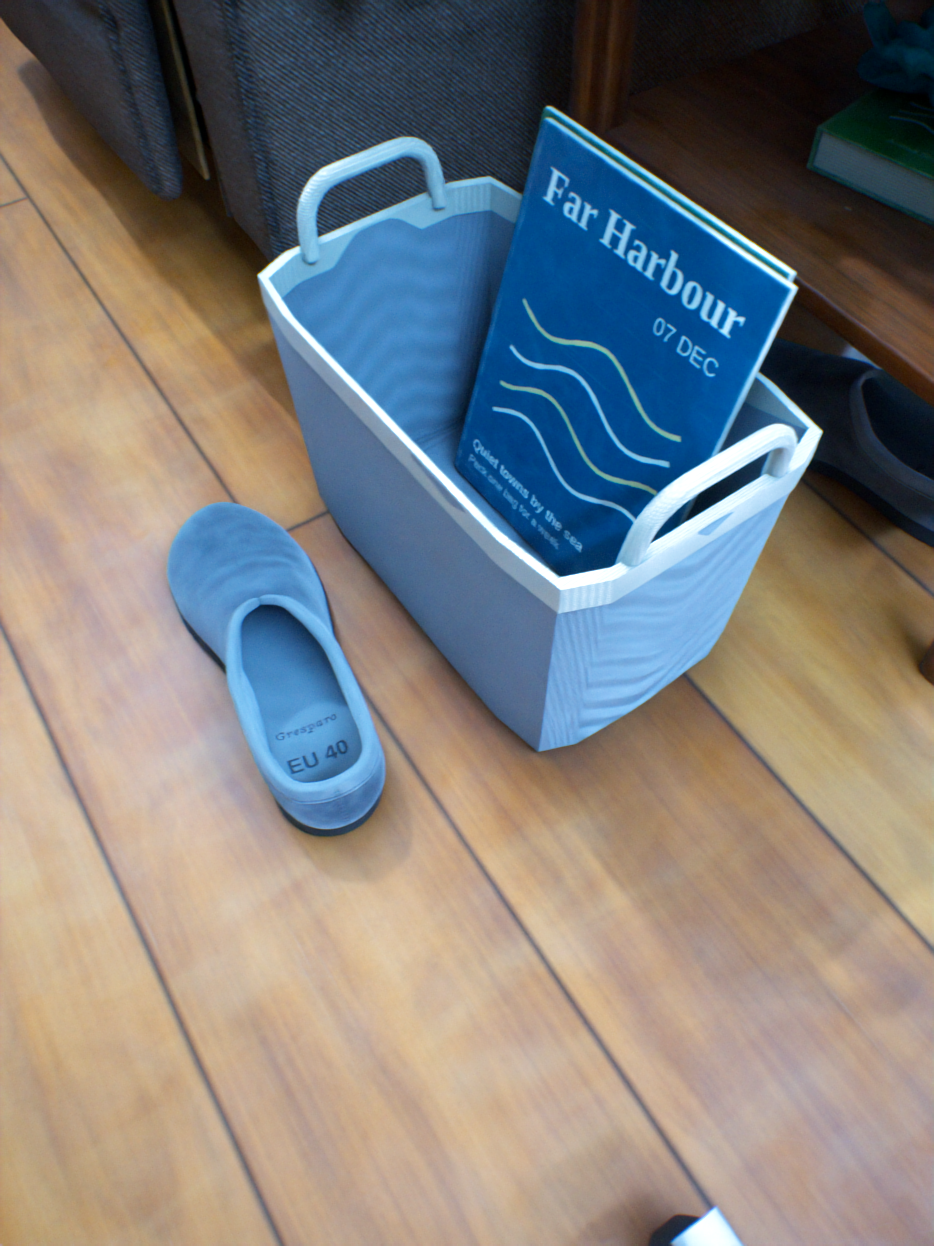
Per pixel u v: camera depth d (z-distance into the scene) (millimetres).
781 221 669
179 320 935
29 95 1170
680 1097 553
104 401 875
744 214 674
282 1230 520
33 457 838
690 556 531
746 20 878
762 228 665
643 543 482
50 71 957
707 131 732
